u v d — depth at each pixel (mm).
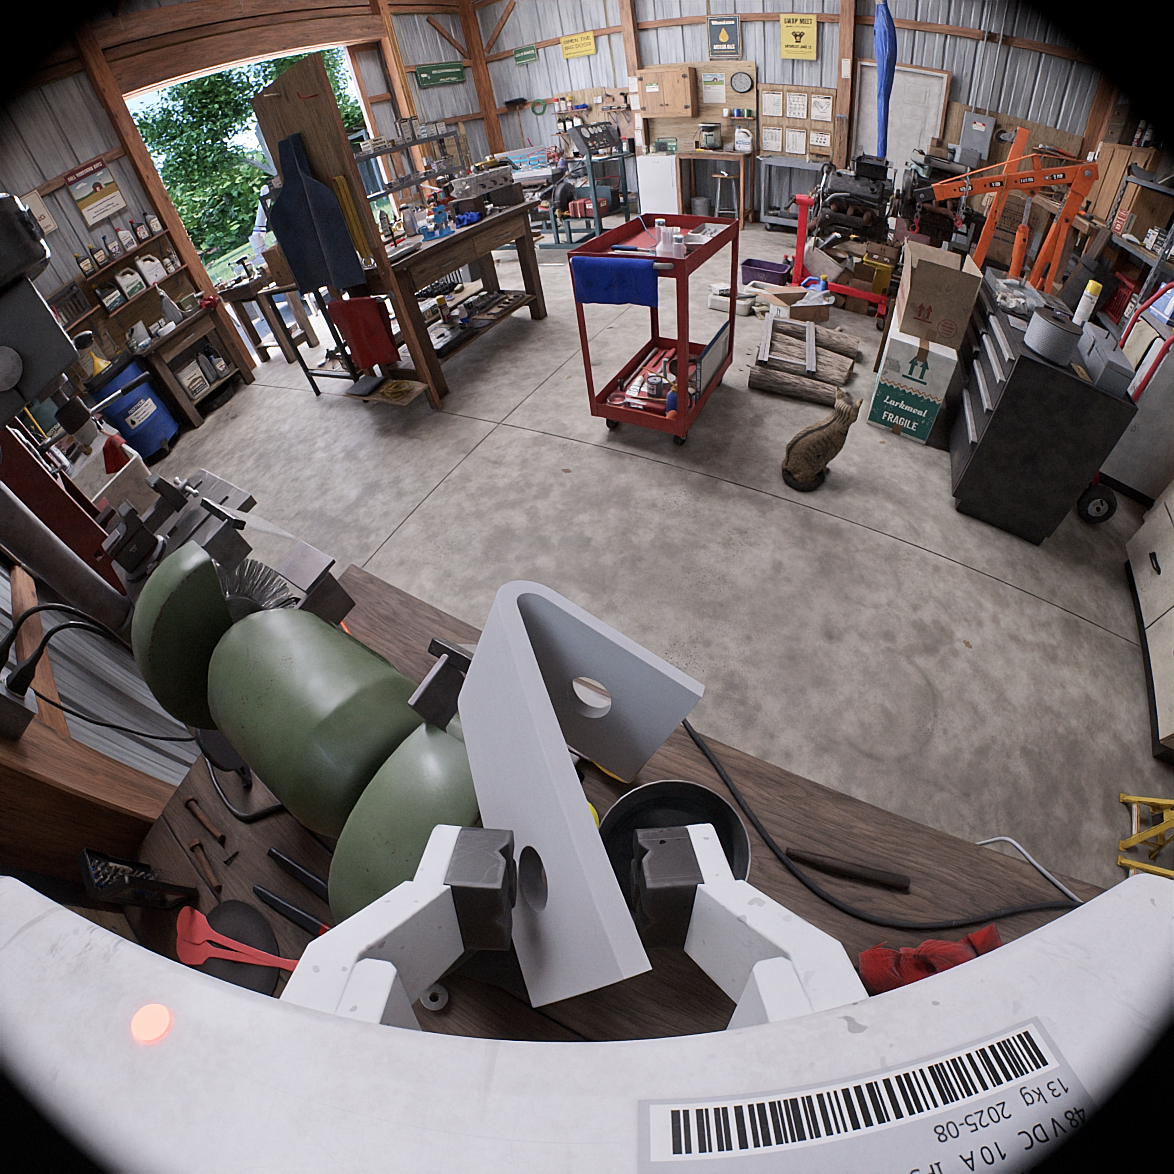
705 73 3226
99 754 451
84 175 1698
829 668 1349
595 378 2489
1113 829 791
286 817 433
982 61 1743
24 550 434
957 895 291
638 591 1627
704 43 2955
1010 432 1232
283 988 320
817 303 2516
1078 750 973
